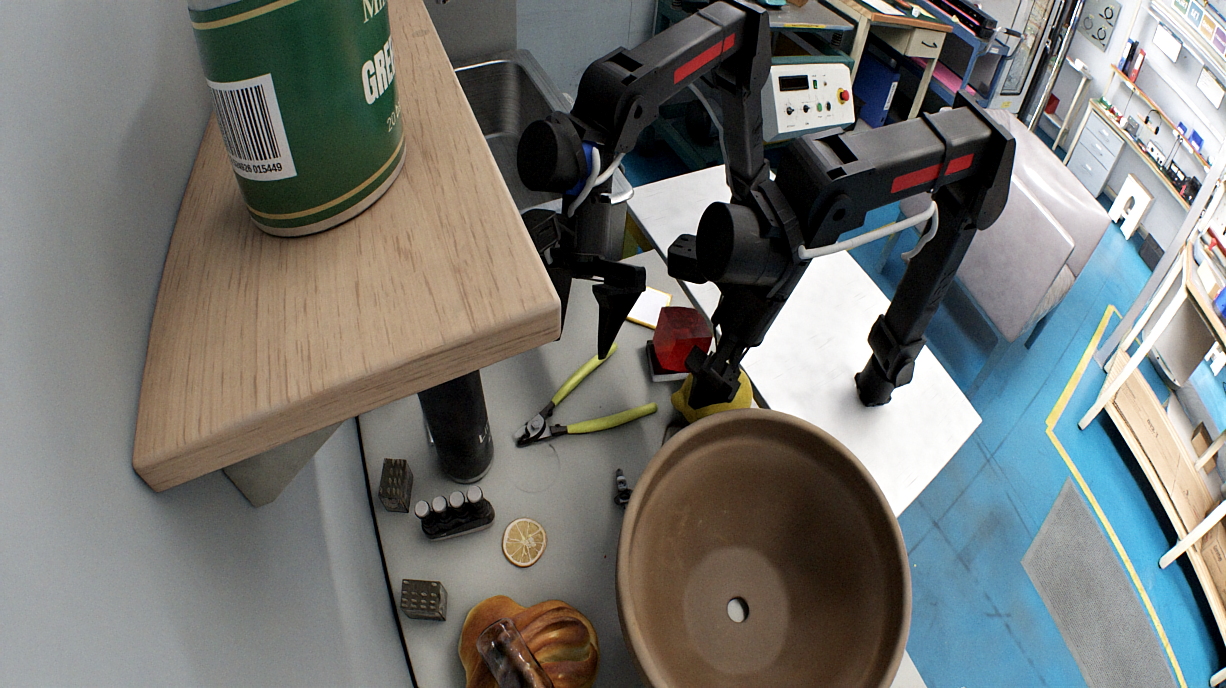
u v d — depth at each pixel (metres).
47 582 0.054
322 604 0.266
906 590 0.377
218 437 0.125
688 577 0.491
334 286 0.164
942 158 0.409
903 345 0.650
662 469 0.450
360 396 0.148
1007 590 1.209
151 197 0.157
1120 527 1.318
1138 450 1.356
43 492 0.062
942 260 0.534
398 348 0.151
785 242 0.449
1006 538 1.321
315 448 0.209
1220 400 1.873
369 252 0.175
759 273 0.438
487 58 1.002
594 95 0.504
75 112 0.093
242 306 0.153
